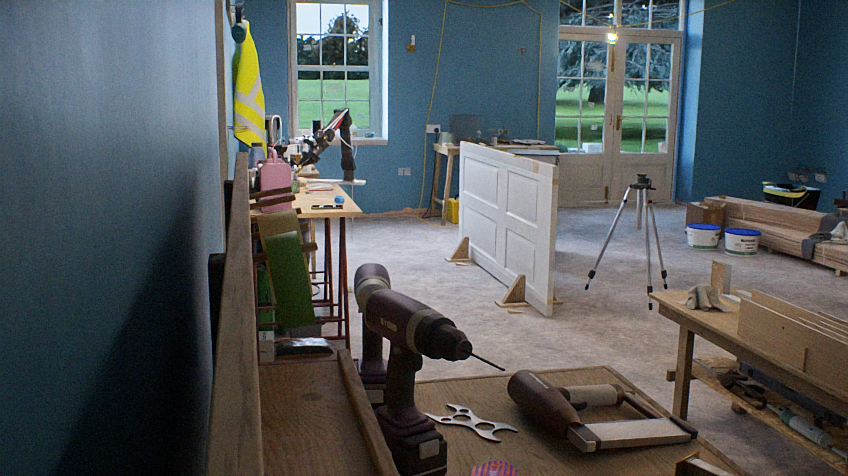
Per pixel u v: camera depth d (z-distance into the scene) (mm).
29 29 268
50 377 282
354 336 4337
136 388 491
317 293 5190
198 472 969
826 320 2507
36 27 277
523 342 4268
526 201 4960
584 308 4935
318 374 705
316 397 653
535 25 8249
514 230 5196
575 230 7614
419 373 3791
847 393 2248
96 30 394
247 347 330
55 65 305
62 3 319
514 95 8346
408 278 5652
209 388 1289
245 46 4710
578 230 7616
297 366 724
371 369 1297
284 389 669
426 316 1013
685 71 9109
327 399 649
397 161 8186
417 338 1001
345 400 648
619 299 5152
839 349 2284
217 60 2984
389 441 1082
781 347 2549
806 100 8931
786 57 9045
